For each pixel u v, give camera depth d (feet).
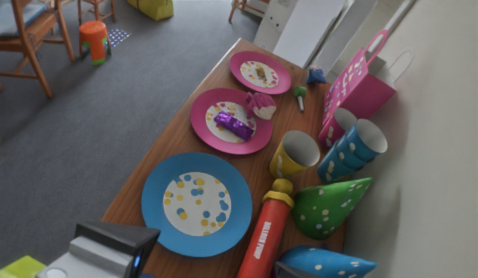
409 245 0.940
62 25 3.945
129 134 4.291
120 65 5.222
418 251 0.870
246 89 1.883
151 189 1.131
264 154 1.564
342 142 1.354
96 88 4.618
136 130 4.393
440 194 0.901
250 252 1.058
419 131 1.238
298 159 1.505
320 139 1.787
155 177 1.173
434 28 1.394
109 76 4.923
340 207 1.146
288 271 0.391
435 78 1.242
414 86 1.450
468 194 0.748
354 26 4.779
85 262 0.209
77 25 5.593
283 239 1.260
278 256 1.193
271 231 1.113
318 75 2.063
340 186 1.165
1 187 2.810
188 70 5.844
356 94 1.608
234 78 1.917
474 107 0.868
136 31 6.173
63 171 3.427
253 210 1.310
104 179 3.640
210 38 7.024
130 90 4.894
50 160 3.429
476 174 0.744
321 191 1.264
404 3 1.922
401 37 1.885
